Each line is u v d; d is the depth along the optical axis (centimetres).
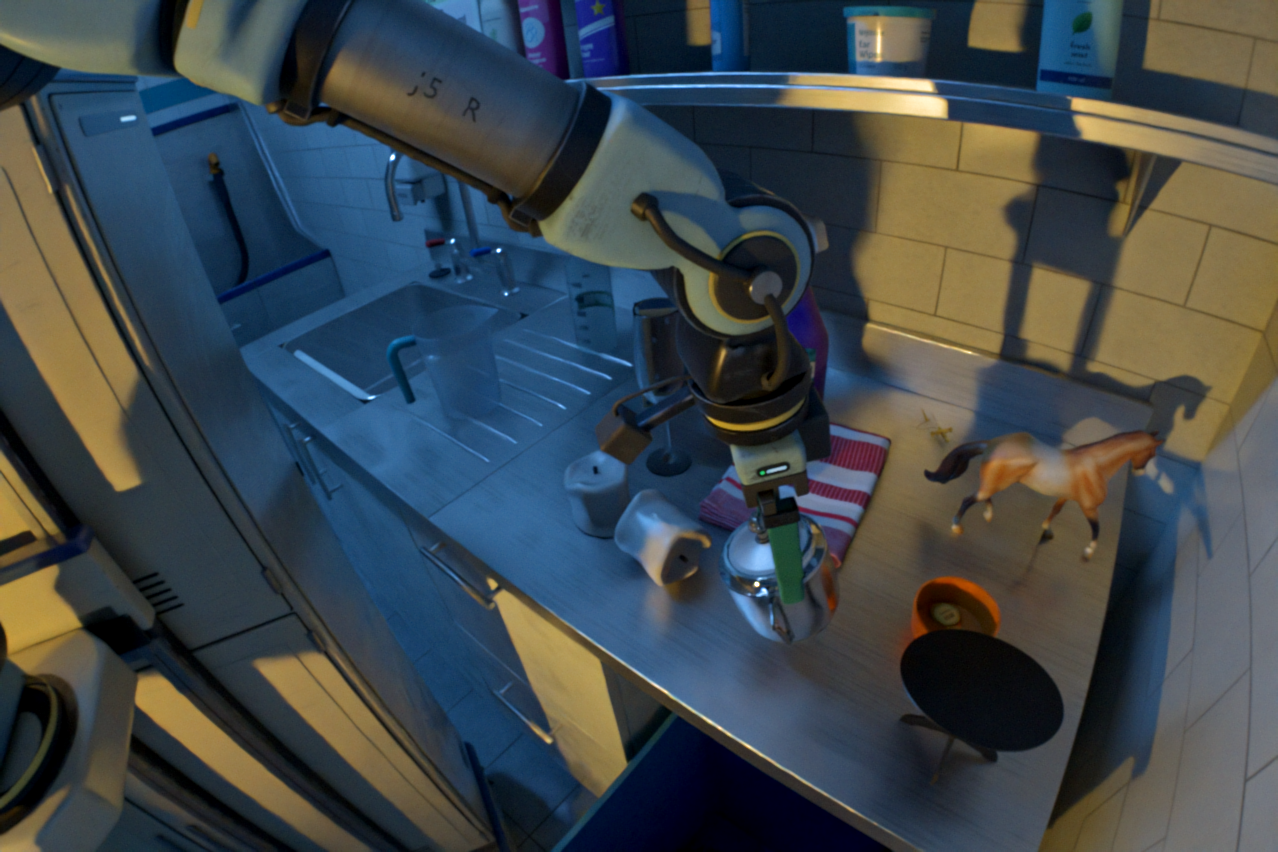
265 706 58.1
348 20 16.5
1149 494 66.1
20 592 34.6
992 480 54.1
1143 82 45.7
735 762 97.6
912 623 50.7
